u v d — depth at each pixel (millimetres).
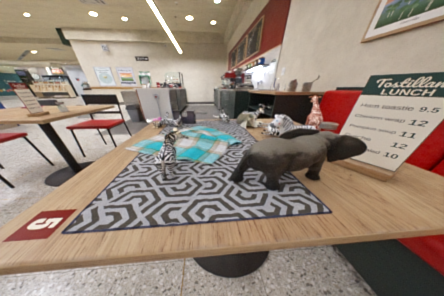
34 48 7085
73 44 5432
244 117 619
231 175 258
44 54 8378
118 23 4763
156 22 4679
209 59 6080
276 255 694
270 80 2305
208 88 6719
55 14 4189
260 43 2576
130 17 4351
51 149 1864
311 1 1407
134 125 3057
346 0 1076
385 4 834
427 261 399
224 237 164
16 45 6586
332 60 1215
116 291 569
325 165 318
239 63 3998
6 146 1952
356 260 632
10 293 562
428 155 639
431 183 259
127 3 3627
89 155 1704
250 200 217
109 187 244
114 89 6401
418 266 444
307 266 651
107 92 6444
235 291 570
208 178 269
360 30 993
